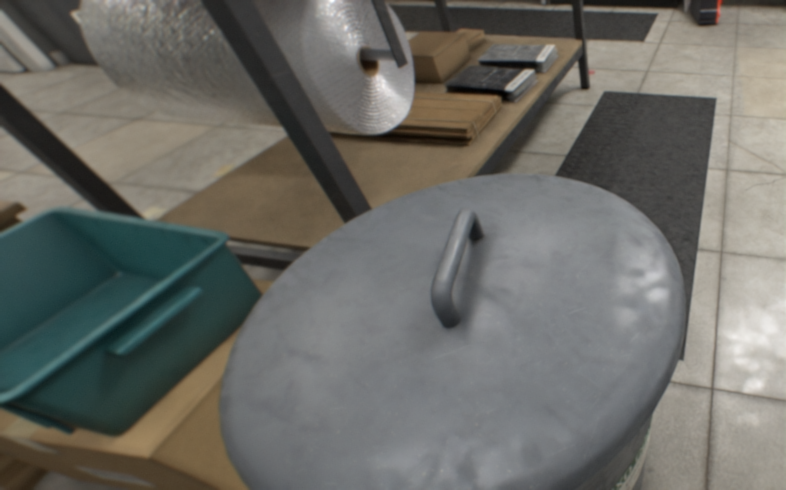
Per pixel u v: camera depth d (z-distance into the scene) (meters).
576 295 0.379
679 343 0.367
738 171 1.546
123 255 0.792
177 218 1.035
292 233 0.986
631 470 0.481
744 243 1.270
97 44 0.818
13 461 0.787
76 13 2.302
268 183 1.137
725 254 1.237
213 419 0.668
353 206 0.773
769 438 0.855
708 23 2.762
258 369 0.339
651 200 1.425
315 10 0.760
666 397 0.922
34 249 0.728
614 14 2.991
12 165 1.675
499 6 3.212
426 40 1.653
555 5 3.202
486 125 1.347
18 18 2.307
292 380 0.329
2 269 0.698
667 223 1.337
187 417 0.630
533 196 0.492
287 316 0.375
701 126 1.789
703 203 1.413
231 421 0.315
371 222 0.469
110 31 0.803
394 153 1.237
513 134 1.377
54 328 0.741
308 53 0.757
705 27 2.753
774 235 1.293
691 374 0.961
